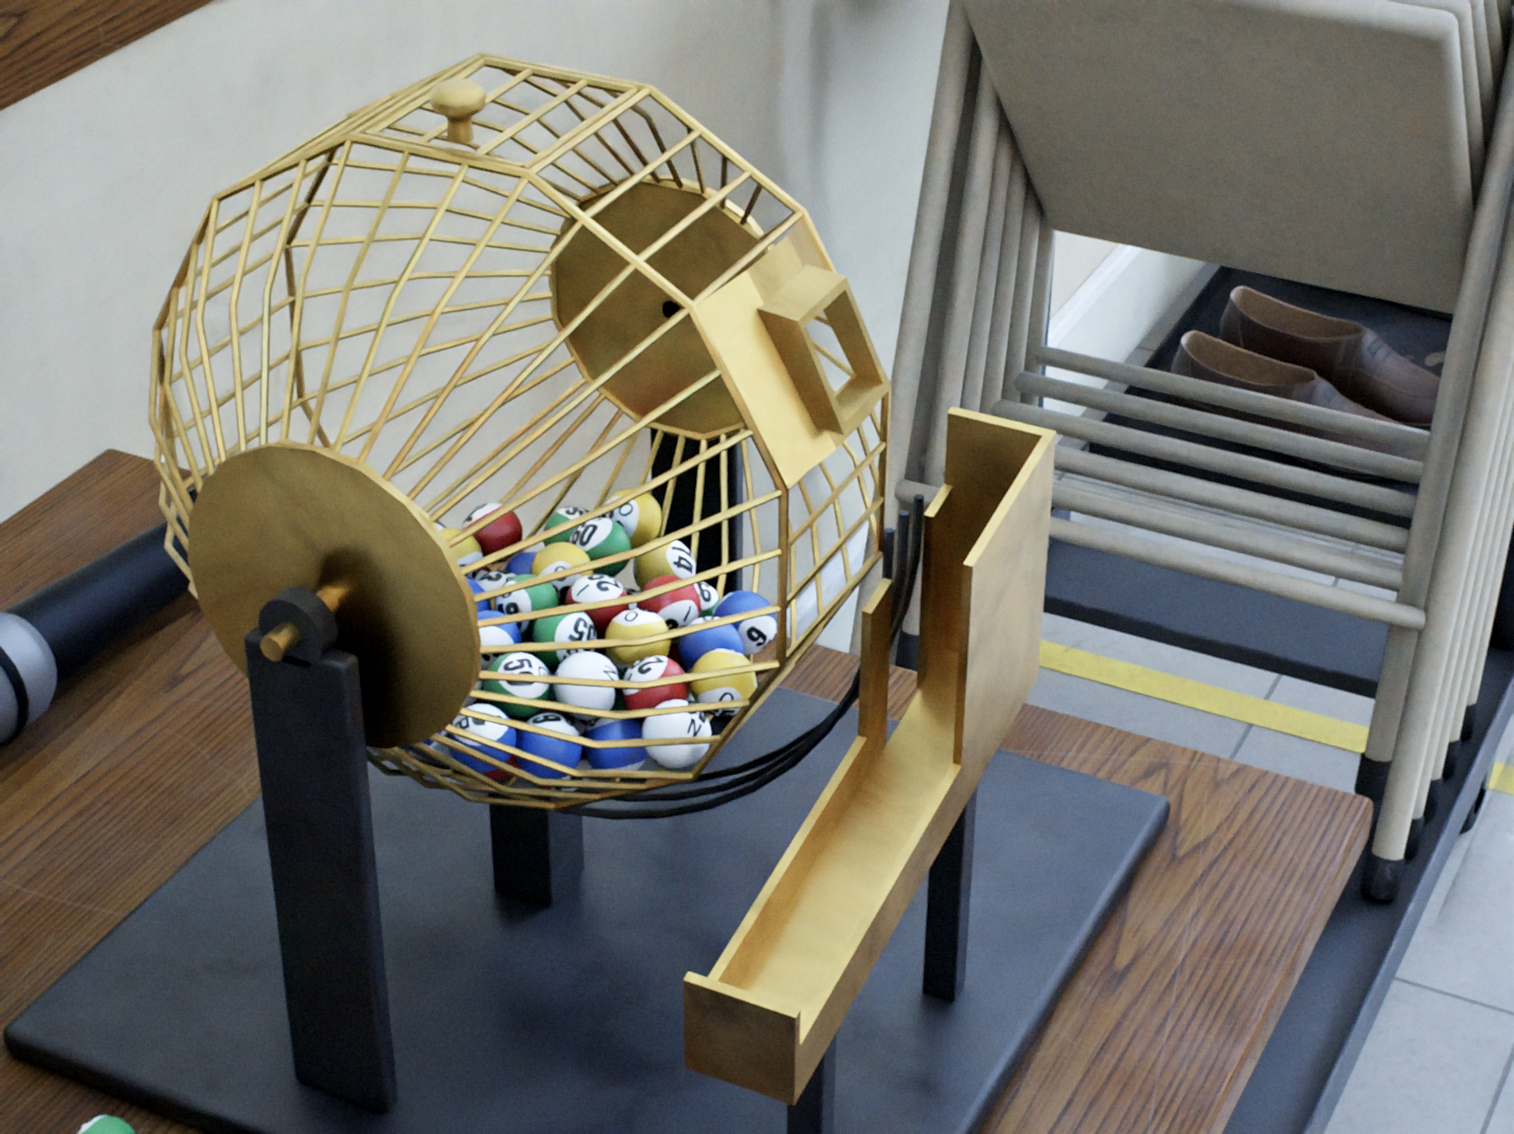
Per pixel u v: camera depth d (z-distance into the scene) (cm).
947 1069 86.4
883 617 79.2
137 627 108.3
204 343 78.0
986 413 203.4
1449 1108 192.5
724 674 78.7
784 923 77.3
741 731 102.3
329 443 94.0
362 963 81.2
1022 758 100.9
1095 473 196.0
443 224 156.2
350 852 78.9
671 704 83.5
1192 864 97.5
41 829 98.7
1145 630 217.6
